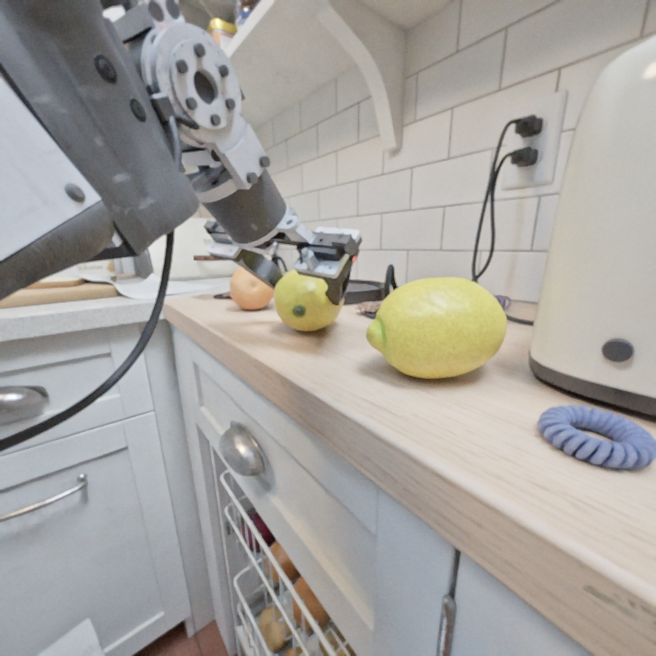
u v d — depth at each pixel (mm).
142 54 153
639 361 162
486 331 193
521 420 171
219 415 476
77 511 592
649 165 149
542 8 416
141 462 638
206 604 837
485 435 158
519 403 189
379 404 190
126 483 636
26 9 93
